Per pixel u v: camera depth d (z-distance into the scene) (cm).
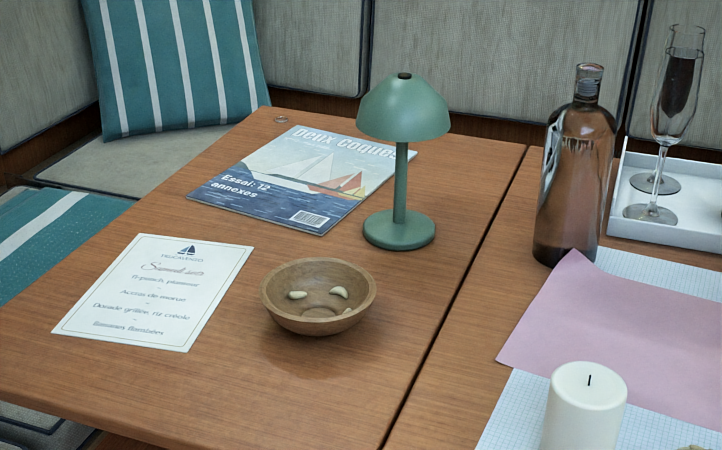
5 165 193.4
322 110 224.9
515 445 73.6
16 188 173.2
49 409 78.3
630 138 200.0
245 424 75.5
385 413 77.0
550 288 94.7
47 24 185.0
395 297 93.2
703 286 95.8
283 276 89.7
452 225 107.3
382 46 200.0
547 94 190.7
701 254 101.9
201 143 192.5
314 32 203.9
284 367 82.5
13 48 175.9
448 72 196.2
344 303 89.3
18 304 91.1
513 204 112.4
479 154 126.1
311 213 108.6
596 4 179.8
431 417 76.6
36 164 203.3
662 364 83.5
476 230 106.3
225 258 99.5
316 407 77.6
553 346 85.8
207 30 193.7
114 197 173.1
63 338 86.1
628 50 182.3
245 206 110.0
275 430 74.9
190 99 193.6
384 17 197.1
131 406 77.4
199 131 198.1
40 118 185.5
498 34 189.4
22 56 178.5
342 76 206.2
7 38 174.1
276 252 101.1
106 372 81.5
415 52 197.3
